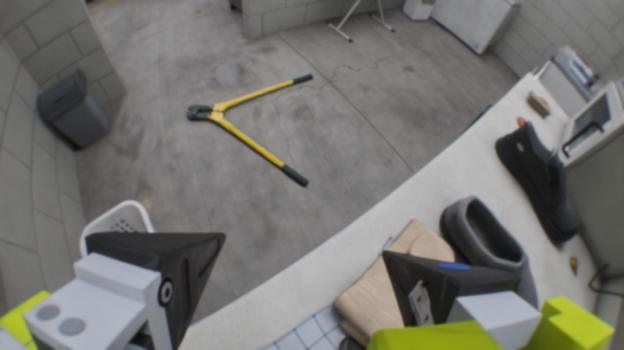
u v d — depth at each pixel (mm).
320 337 280
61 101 964
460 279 55
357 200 1361
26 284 470
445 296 57
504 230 311
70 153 1229
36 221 673
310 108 1617
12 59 678
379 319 251
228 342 265
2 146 558
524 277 263
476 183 411
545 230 379
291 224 1264
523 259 268
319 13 2080
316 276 316
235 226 1227
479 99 1949
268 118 1545
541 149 393
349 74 1822
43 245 661
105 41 1848
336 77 1787
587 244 377
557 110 616
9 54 646
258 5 1668
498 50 2457
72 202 1051
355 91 1741
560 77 937
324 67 1826
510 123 512
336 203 1341
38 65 885
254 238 1211
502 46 2375
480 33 2145
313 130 1539
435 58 2133
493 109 524
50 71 980
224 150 1412
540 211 387
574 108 931
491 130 485
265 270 1148
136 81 1608
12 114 662
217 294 1069
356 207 1342
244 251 1177
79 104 1054
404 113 1704
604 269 330
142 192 1241
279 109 1587
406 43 2174
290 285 308
